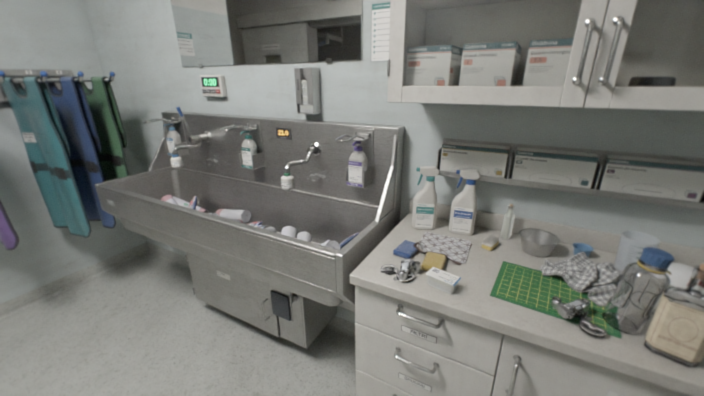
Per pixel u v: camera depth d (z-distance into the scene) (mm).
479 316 854
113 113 2060
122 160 2120
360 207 1535
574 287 944
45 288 2336
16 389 1657
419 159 1409
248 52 1676
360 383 1219
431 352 1006
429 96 986
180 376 1720
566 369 808
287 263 1221
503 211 1303
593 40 761
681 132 974
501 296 922
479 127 1248
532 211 1249
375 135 1395
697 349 675
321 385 1661
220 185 2001
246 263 1419
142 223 1696
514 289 951
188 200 2195
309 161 1619
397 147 1363
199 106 2007
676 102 725
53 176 1930
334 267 1106
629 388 748
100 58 2378
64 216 2139
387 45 1319
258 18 1580
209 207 2099
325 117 1579
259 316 1821
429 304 920
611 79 767
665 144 1000
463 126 1276
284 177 1404
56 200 2098
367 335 1119
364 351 1152
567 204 1183
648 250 738
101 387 1663
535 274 1022
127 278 2573
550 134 1141
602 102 788
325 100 1549
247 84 1759
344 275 1110
